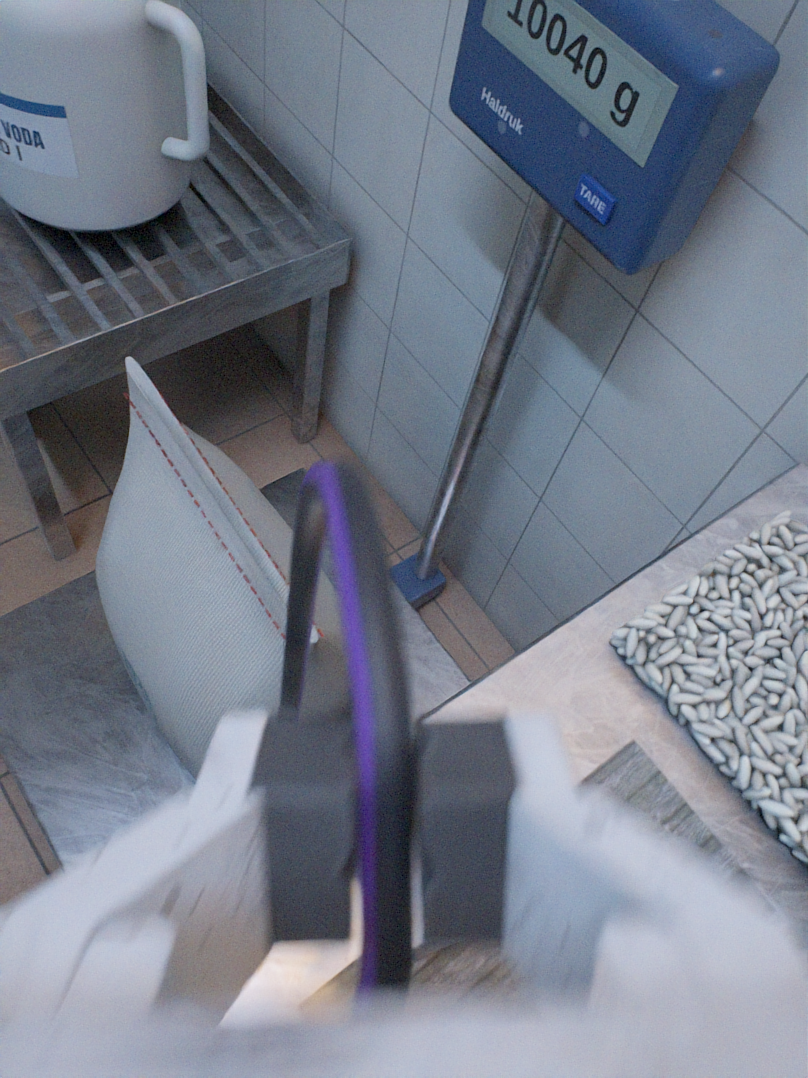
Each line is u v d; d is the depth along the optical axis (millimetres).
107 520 869
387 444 1266
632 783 515
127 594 833
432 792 79
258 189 1143
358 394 1268
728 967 59
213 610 741
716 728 519
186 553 757
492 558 1169
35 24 784
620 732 533
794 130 573
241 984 80
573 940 74
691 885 66
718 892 66
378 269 1065
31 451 1004
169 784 1001
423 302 1018
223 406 1383
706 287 685
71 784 985
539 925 78
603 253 628
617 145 573
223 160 1161
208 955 75
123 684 1051
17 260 955
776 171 595
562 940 76
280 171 1100
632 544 910
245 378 1418
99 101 855
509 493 1059
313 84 995
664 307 729
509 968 454
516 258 737
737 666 542
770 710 532
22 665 1045
